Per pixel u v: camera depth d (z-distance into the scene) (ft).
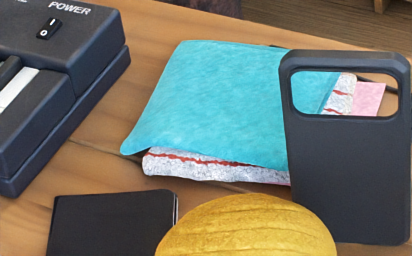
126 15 3.350
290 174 2.408
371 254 2.493
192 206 2.685
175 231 2.252
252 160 2.647
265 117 2.753
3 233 2.692
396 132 2.259
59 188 2.793
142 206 2.679
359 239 2.498
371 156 2.318
